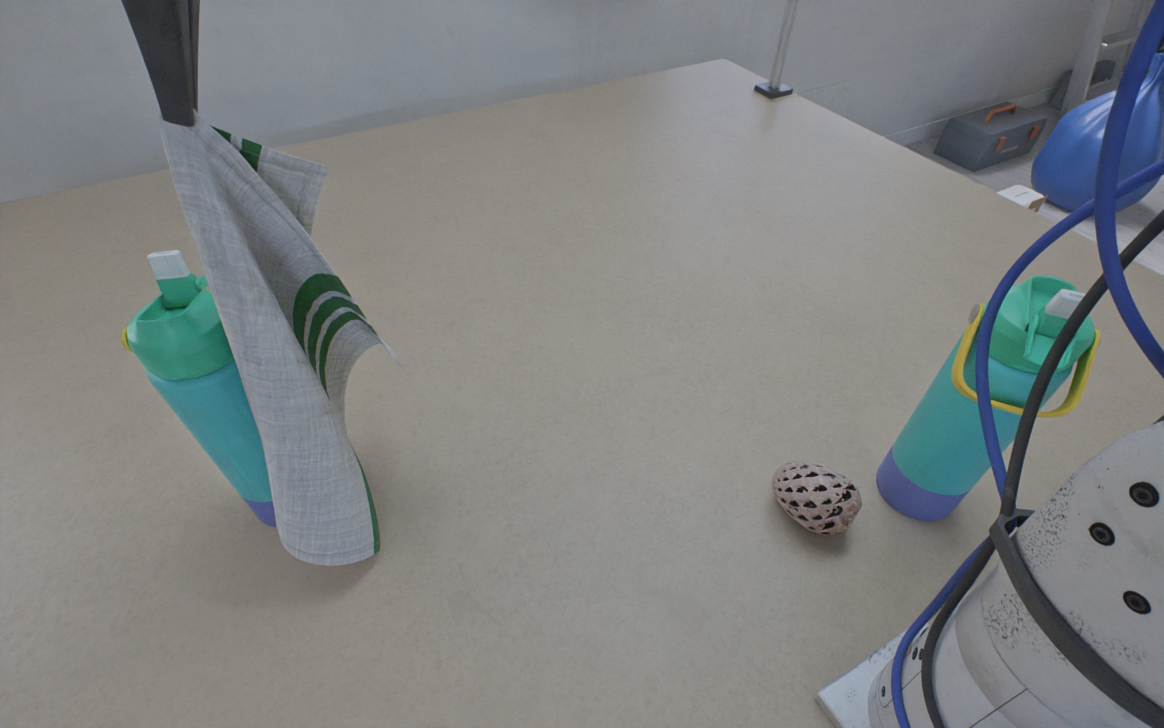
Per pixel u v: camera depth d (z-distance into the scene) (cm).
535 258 83.8
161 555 52.0
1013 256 84.8
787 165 104.0
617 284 79.7
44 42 119.5
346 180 99.3
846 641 47.2
